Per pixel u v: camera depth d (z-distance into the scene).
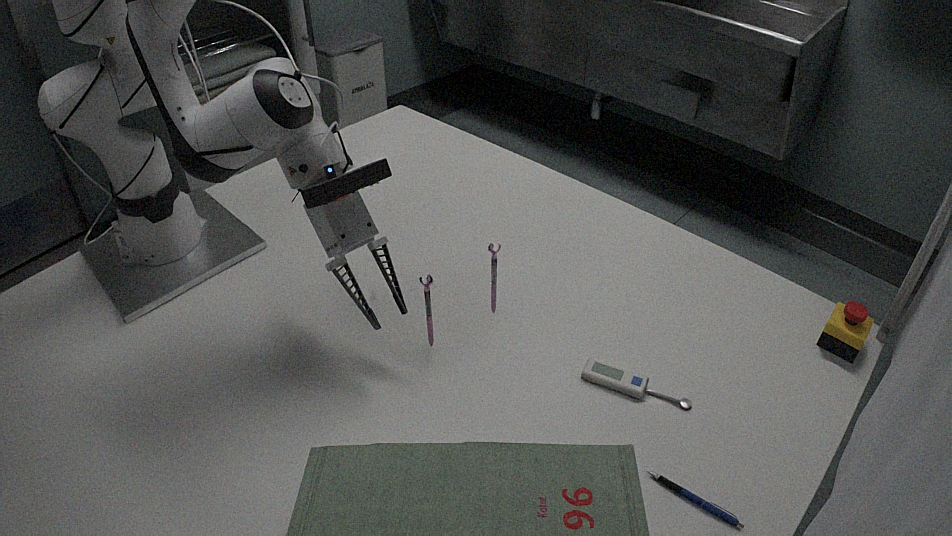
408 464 0.755
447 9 3.003
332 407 0.830
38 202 2.245
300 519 0.690
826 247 2.381
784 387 0.849
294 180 0.798
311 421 0.811
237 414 0.816
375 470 0.747
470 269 1.068
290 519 0.694
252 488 0.725
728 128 2.245
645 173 2.830
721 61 2.041
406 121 1.538
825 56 2.046
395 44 3.151
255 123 0.698
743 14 2.249
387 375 0.877
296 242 1.132
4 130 2.009
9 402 0.809
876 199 2.324
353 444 0.783
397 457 0.763
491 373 0.881
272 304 0.996
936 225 0.783
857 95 2.185
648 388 0.856
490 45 2.922
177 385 0.854
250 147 0.719
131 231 1.012
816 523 0.621
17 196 2.162
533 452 0.769
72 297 1.006
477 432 0.800
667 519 0.693
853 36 2.082
